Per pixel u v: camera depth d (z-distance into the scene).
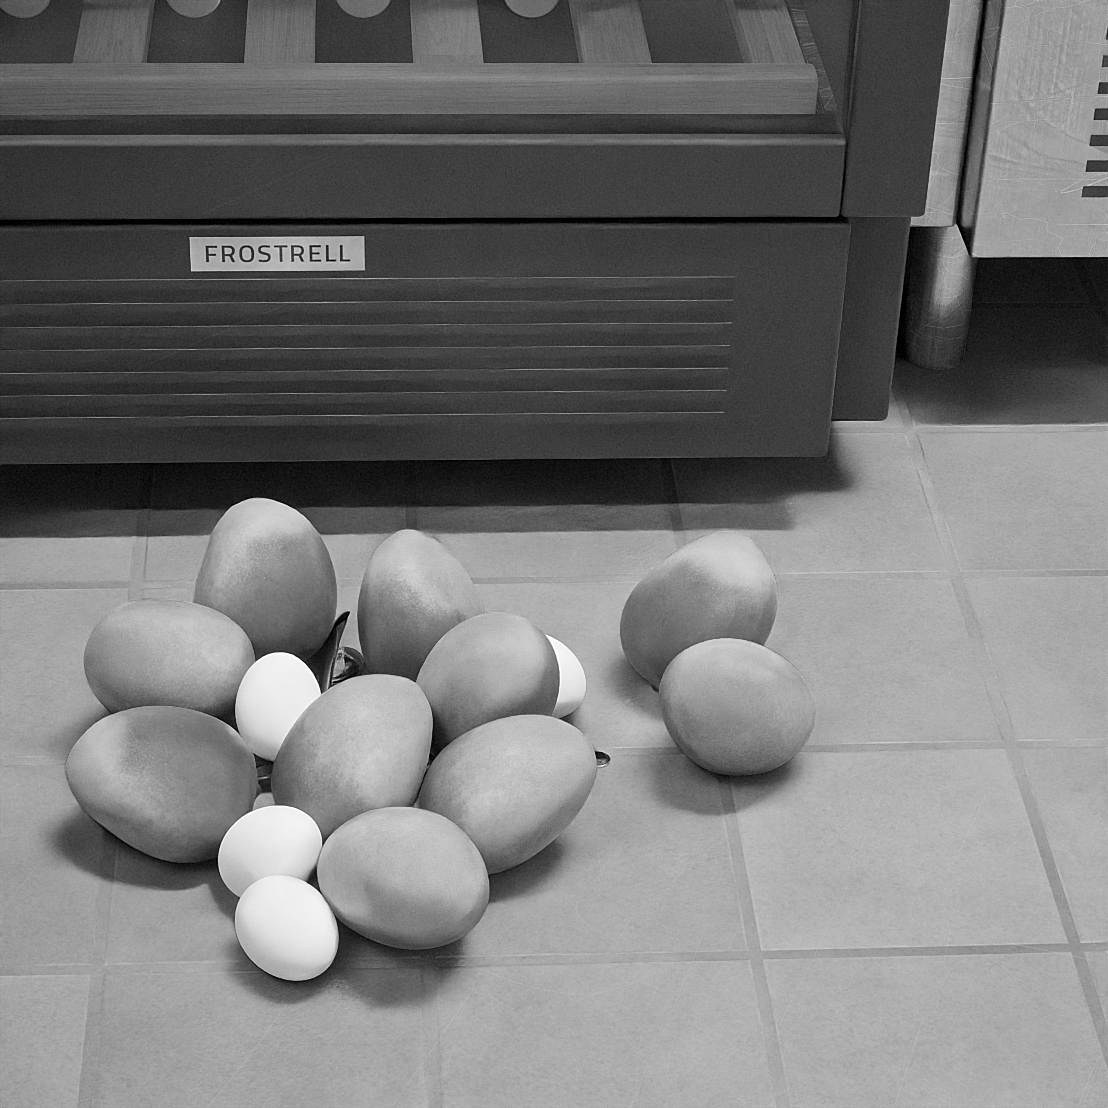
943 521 1.554
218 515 1.536
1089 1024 1.224
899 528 1.547
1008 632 1.468
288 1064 1.189
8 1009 1.211
